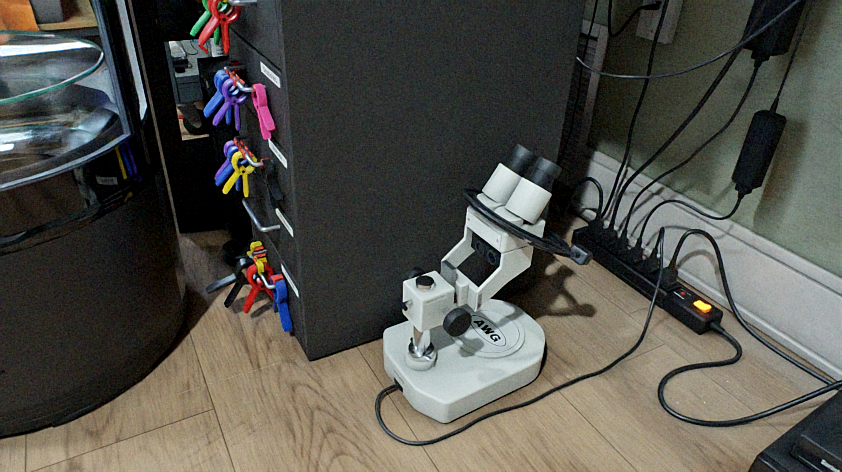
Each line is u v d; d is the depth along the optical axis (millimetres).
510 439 775
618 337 954
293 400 819
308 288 808
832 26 804
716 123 989
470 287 769
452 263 825
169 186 1130
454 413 784
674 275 1012
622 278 1085
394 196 802
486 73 776
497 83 793
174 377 849
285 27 621
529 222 755
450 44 728
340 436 770
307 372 866
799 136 875
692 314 963
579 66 1233
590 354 918
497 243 747
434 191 833
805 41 838
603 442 776
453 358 835
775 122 825
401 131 756
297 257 793
